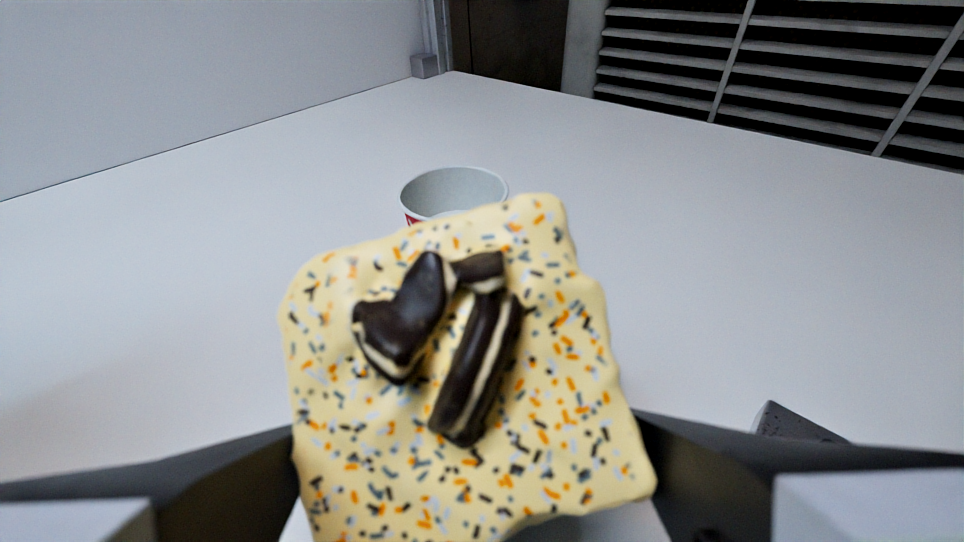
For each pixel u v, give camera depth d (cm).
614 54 86.4
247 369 24.8
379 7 65.9
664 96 85.3
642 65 87.0
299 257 33.5
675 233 34.0
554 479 8.7
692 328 25.9
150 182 45.6
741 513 6.1
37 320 28.9
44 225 39.2
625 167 43.7
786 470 5.9
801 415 21.1
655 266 30.8
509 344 8.2
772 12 69.0
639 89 89.1
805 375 22.9
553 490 8.7
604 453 8.6
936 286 27.9
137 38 46.1
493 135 52.2
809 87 70.9
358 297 9.0
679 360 24.0
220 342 26.6
